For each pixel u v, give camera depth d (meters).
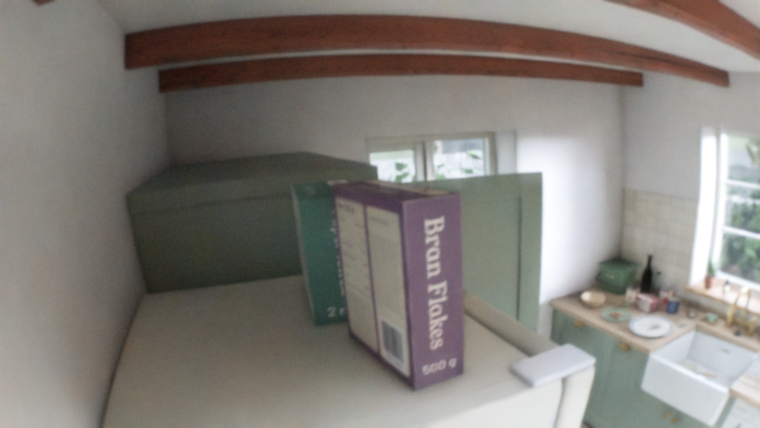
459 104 2.178
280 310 0.782
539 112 2.350
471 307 0.763
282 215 1.005
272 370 0.569
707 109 1.925
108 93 0.757
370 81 2.005
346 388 0.523
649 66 1.456
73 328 0.433
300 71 1.680
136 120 1.072
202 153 1.811
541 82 2.321
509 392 0.486
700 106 1.968
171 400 0.473
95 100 0.661
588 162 2.541
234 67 1.589
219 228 0.960
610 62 1.387
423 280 0.483
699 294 2.114
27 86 0.349
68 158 0.516
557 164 2.456
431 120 2.144
